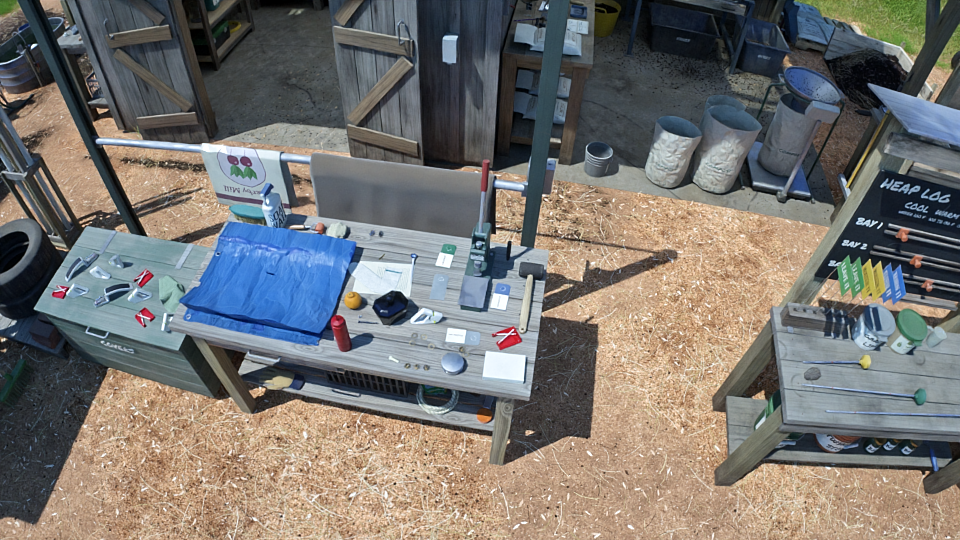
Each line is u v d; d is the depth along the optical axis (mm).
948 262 2018
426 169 2594
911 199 1845
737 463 2471
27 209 3285
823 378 2130
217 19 4738
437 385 2122
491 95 3611
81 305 2552
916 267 2034
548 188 2618
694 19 5454
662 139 3808
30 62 4695
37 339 2860
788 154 3916
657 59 5276
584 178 4109
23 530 2292
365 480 2684
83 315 2515
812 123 3691
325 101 4627
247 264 2375
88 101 4349
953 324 2355
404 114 3670
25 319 3006
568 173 4136
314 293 2289
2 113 2734
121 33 3394
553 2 1860
